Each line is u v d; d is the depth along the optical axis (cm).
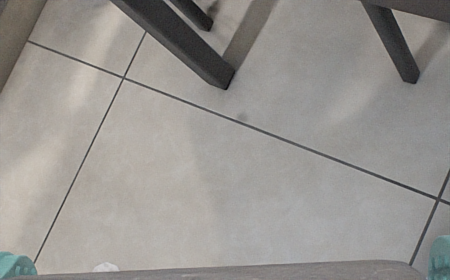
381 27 85.2
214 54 107.1
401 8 42.1
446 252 13.1
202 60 104.7
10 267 12.9
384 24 83.8
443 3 38.8
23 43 135.3
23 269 13.6
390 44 89.7
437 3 39.2
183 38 98.5
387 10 82.7
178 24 96.3
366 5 80.4
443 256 13.0
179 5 110.6
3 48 131.5
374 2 43.0
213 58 107.2
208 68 106.9
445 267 13.0
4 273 12.6
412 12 41.9
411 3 40.7
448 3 38.5
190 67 108.0
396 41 88.8
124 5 86.8
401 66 96.4
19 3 131.0
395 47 90.0
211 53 106.2
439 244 13.5
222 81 112.0
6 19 129.7
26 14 133.4
